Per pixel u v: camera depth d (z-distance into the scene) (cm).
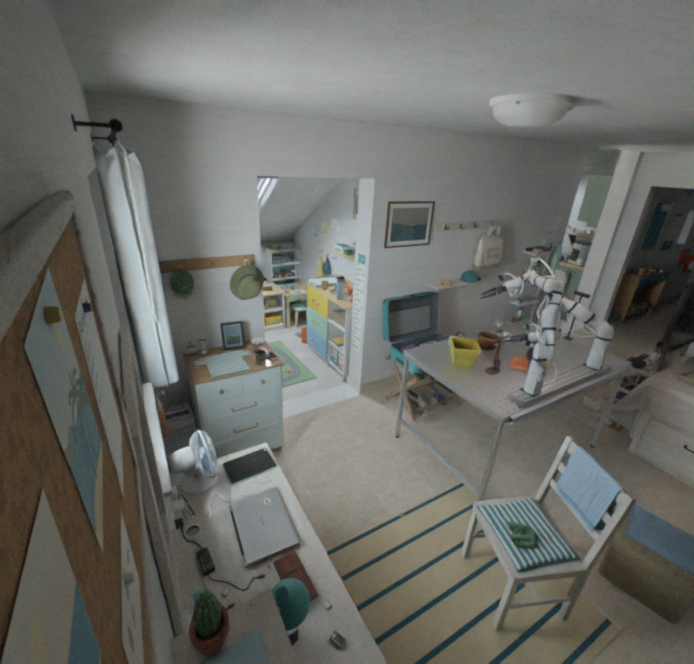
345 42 96.6
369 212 316.9
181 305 264.0
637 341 540.6
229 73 138.9
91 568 19.4
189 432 274.3
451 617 198.6
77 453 20.9
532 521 200.0
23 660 10.2
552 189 419.7
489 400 236.4
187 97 202.0
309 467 292.0
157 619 59.1
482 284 421.2
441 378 261.8
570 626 197.1
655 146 385.4
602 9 70.2
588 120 218.5
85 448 23.2
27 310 17.1
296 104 209.0
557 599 191.5
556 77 122.3
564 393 248.1
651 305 631.9
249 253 274.3
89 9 82.1
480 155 348.8
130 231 179.6
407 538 239.5
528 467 302.0
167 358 214.0
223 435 269.6
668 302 714.9
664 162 468.0
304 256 547.3
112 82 168.1
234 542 153.8
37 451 14.8
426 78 132.2
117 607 23.9
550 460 310.4
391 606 202.3
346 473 288.0
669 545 203.1
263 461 194.3
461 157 338.6
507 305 460.5
